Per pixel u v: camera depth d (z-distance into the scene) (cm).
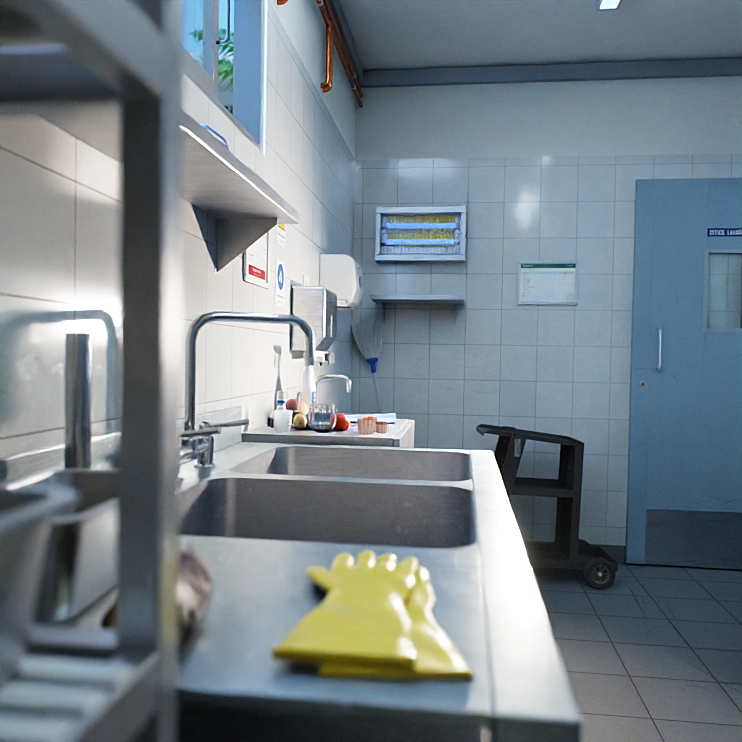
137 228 43.6
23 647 39.2
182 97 45.8
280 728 91.9
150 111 43.4
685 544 382.6
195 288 167.6
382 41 363.9
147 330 43.7
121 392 44.0
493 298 396.9
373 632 58.0
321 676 53.3
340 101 355.3
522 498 397.2
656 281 381.7
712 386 379.2
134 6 39.1
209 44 181.0
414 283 402.5
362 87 403.1
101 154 123.1
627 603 326.3
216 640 59.8
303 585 74.5
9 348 99.2
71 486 84.4
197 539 92.2
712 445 379.8
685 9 325.2
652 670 256.0
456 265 399.2
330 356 290.3
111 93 44.2
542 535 396.3
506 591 73.8
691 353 380.2
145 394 43.8
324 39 312.6
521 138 393.2
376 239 393.9
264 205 164.0
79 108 45.5
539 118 391.7
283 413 203.2
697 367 380.0
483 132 395.8
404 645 55.8
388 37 359.2
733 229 376.0
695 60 376.0
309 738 91.4
